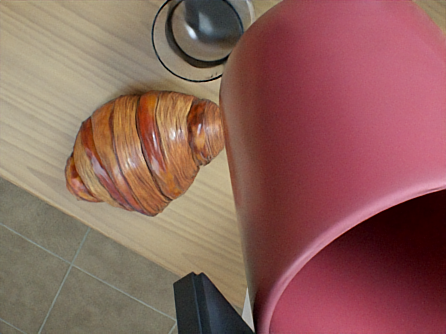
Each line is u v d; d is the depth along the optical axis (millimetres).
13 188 1609
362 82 138
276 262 123
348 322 177
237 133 168
